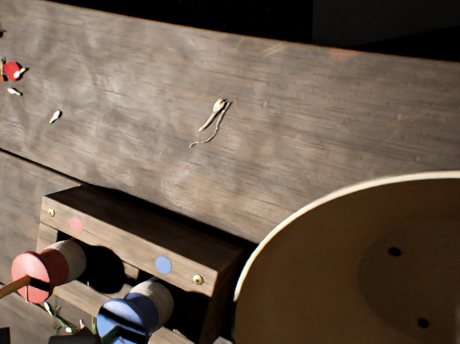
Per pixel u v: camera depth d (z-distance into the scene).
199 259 0.325
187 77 0.356
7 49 0.453
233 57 0.334
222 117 0.348
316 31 0.927
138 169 0.401
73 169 0.443
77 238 0.377
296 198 0.332
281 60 0.317
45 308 0.518
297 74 0.313
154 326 0.317
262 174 0.341
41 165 0.473
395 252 0.306
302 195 0.329
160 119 0.377
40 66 0.435
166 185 0.389
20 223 0.504
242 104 0.338
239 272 0.370
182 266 0.326
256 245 0.357
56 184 0.460
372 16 0.875
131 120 0.393
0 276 0.545
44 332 0.523
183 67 0.356
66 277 0.358
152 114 0.380
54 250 0.358
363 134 0.301
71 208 0.373
